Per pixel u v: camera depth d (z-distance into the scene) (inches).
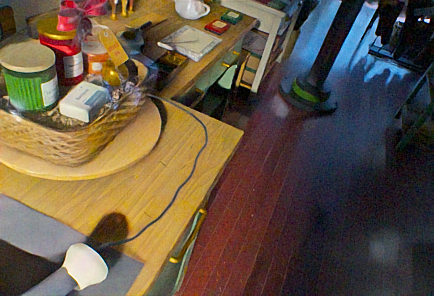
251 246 65.88
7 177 23.66
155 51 45.72
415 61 151.86
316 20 177.06
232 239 66.11
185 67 44.31
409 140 99.04
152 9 55.98
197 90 50.38
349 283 64.55
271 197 76.68
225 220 69.12
